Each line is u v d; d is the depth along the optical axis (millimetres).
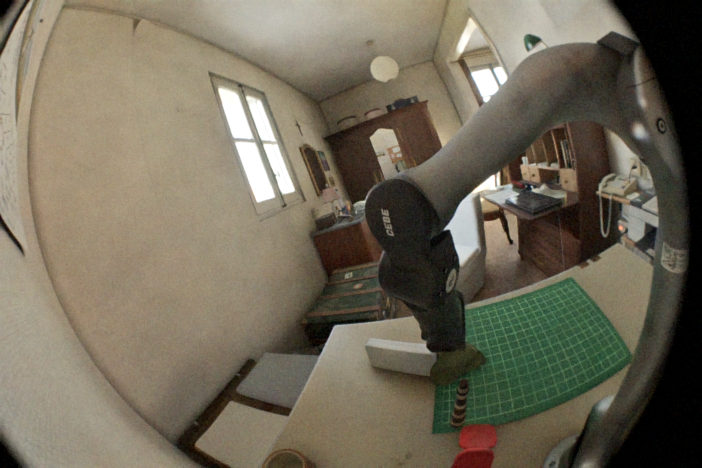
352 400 379
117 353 462
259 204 1487
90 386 156
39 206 307
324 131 3405
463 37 1369
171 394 570
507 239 1854
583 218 520
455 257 172
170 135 892
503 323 366
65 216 406
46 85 241
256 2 974
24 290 83
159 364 589
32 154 262
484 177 109
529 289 399
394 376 403
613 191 291
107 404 171
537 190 823
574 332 189
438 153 133
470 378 293
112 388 353
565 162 669
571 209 609
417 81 2846
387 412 316
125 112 652
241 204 1287
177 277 799
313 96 3266
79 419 52
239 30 1237
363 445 258
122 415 204
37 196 298
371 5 1249
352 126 2955
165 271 755
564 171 680
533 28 424
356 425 310
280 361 774
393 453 220
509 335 324
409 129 2688
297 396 564
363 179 3170
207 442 408
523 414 147
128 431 150
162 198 814
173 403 556
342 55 2166
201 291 889
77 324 367
